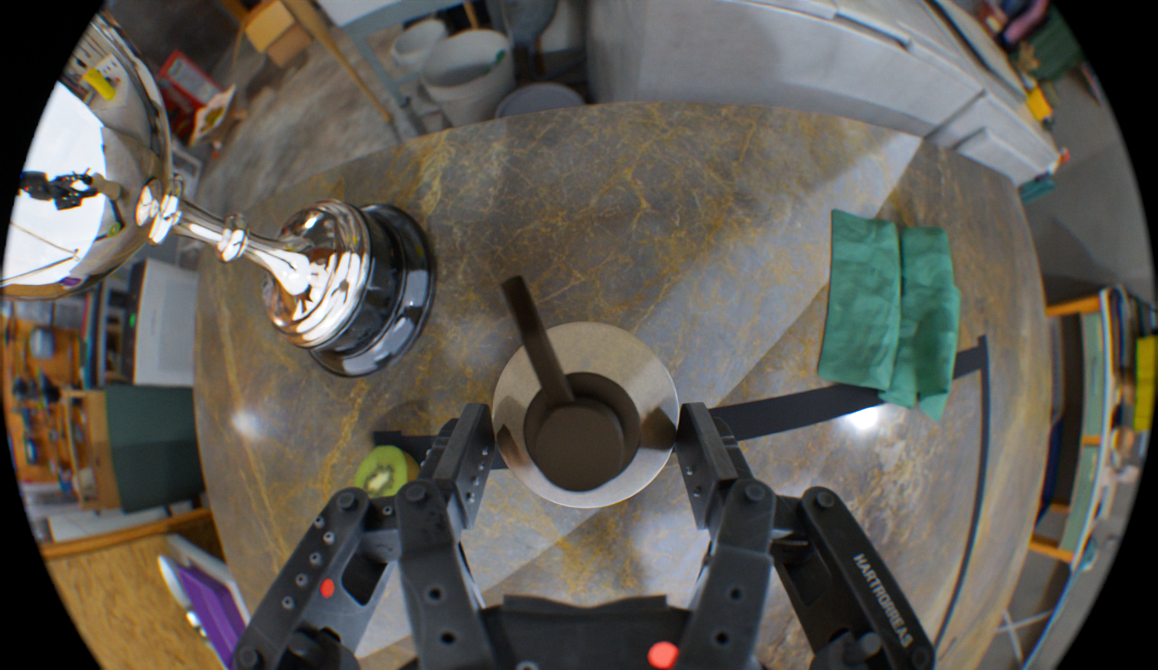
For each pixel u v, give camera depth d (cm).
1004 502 19.7
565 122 26.7
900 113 39.0
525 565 23.3
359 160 27.5
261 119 135.0
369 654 22.5
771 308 24.4
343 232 18.4
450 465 8.6
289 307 17.4
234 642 33.7
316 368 25.6
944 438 22.1
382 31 135.0
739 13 27.8
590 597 22.8
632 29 35.3
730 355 24.2
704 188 25.5
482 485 10.4
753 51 34.0
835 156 25.4
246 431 25.4
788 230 24.9
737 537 6.3
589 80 104.2
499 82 90.8
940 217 24.3
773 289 24.5
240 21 158.0
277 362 25.9
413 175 26.9
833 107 42.8
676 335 24.5
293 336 18.6
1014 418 21.0
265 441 25.2
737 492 7.5
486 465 11.0
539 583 23.1
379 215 24.3
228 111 118.0
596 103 95.3
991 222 23.8
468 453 9.3
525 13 74.5
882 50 26.5
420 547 6.1
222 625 34.2
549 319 25.0
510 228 25.9
